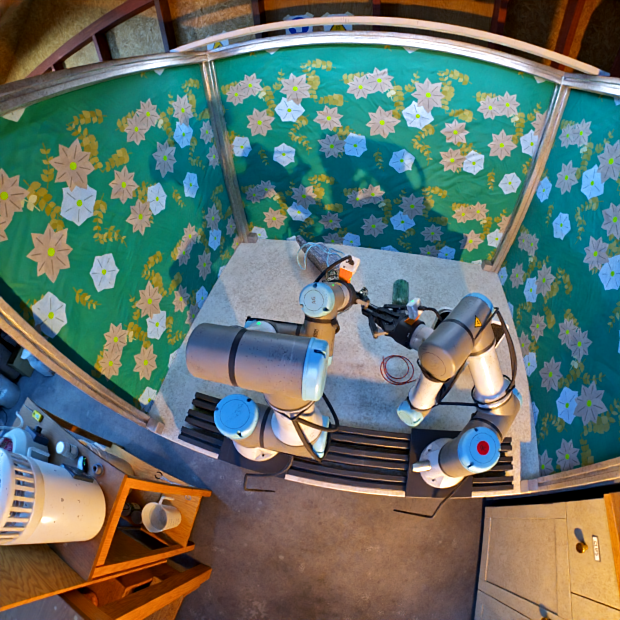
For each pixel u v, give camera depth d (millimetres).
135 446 1346
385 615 697
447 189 841
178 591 594
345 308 591
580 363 444
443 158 757
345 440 603
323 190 978
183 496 1067
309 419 379
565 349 514
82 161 374
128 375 613
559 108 448
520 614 391
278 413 352
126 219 547
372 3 733
